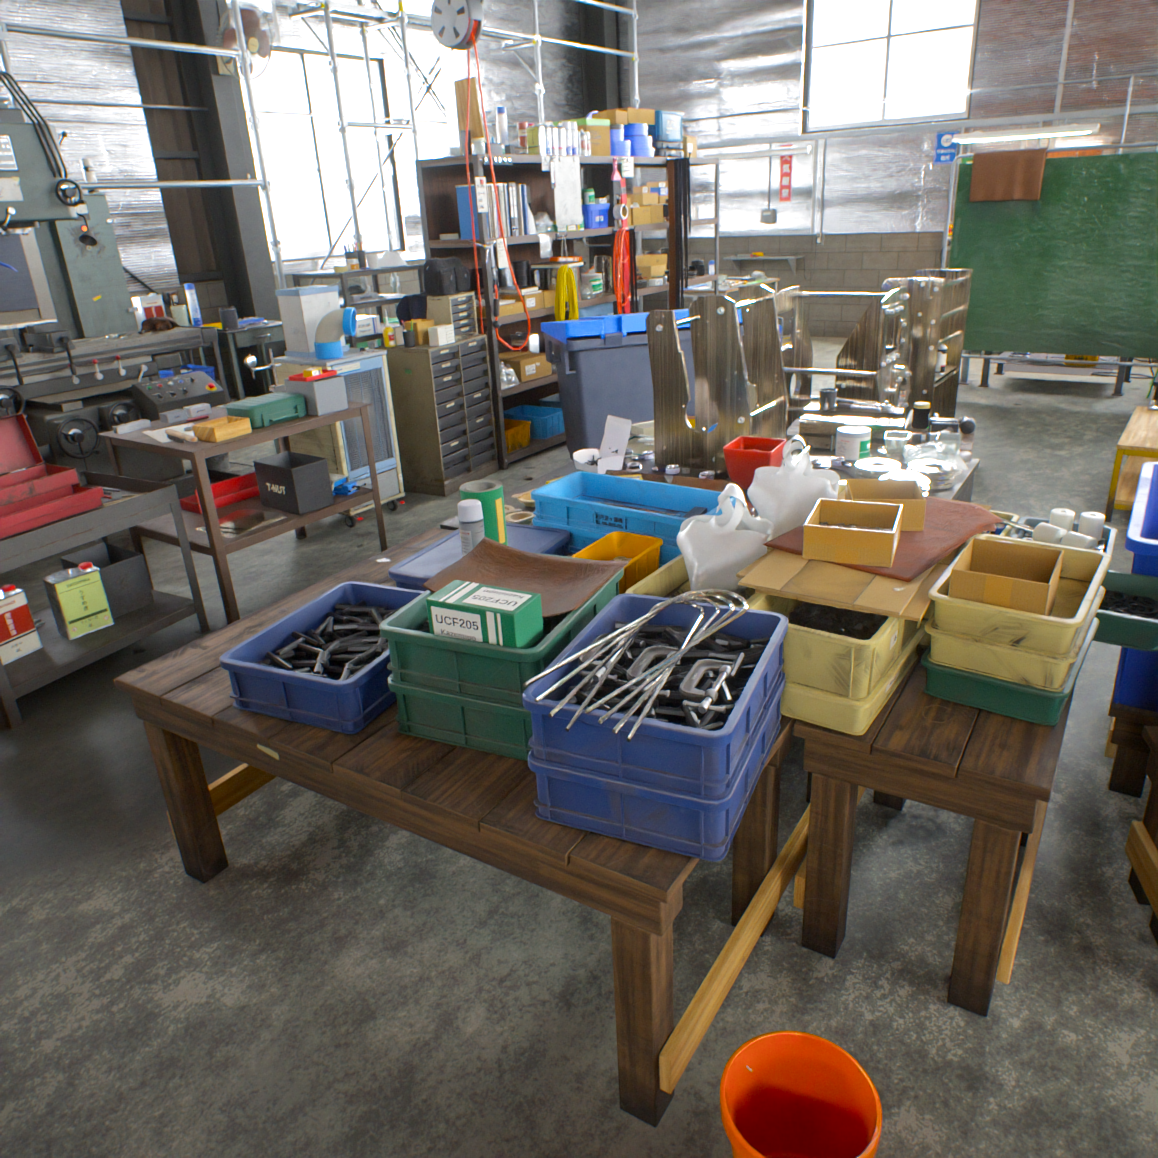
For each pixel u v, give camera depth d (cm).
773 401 371.0
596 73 1121.4
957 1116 170.6
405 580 249.6
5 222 480.2
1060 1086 175.1
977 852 177.4
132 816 270.5
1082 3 836.5
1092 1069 178.1
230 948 219.3
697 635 167.2
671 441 369.8
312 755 185.6
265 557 472.8
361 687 191.4
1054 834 242.9
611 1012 196.6
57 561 482.9
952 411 618.2
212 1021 199.4
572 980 205.3
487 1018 196.8
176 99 723.7
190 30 709.1
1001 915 179.6
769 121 1037.7
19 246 548.1
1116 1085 174.7
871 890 227.0
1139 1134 165.5
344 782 185.9
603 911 156.5
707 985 178.2
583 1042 189.9
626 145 655.8
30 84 627.2
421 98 909.4
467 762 180.5
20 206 486.4
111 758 300.6
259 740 194.6
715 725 148.0
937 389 618.9
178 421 416.6
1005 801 170.3
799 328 546.8
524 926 221.5
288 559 468.3
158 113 714.8
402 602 231.6
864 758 183.5
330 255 870.1
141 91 701.0
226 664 197.8
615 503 298.0
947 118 938.4
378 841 254.2
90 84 659.1
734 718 142.9
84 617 357.7
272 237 684.8
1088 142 871.1
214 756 298.8
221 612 408.9
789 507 237.5
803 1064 159.2
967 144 930.9
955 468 325.7
